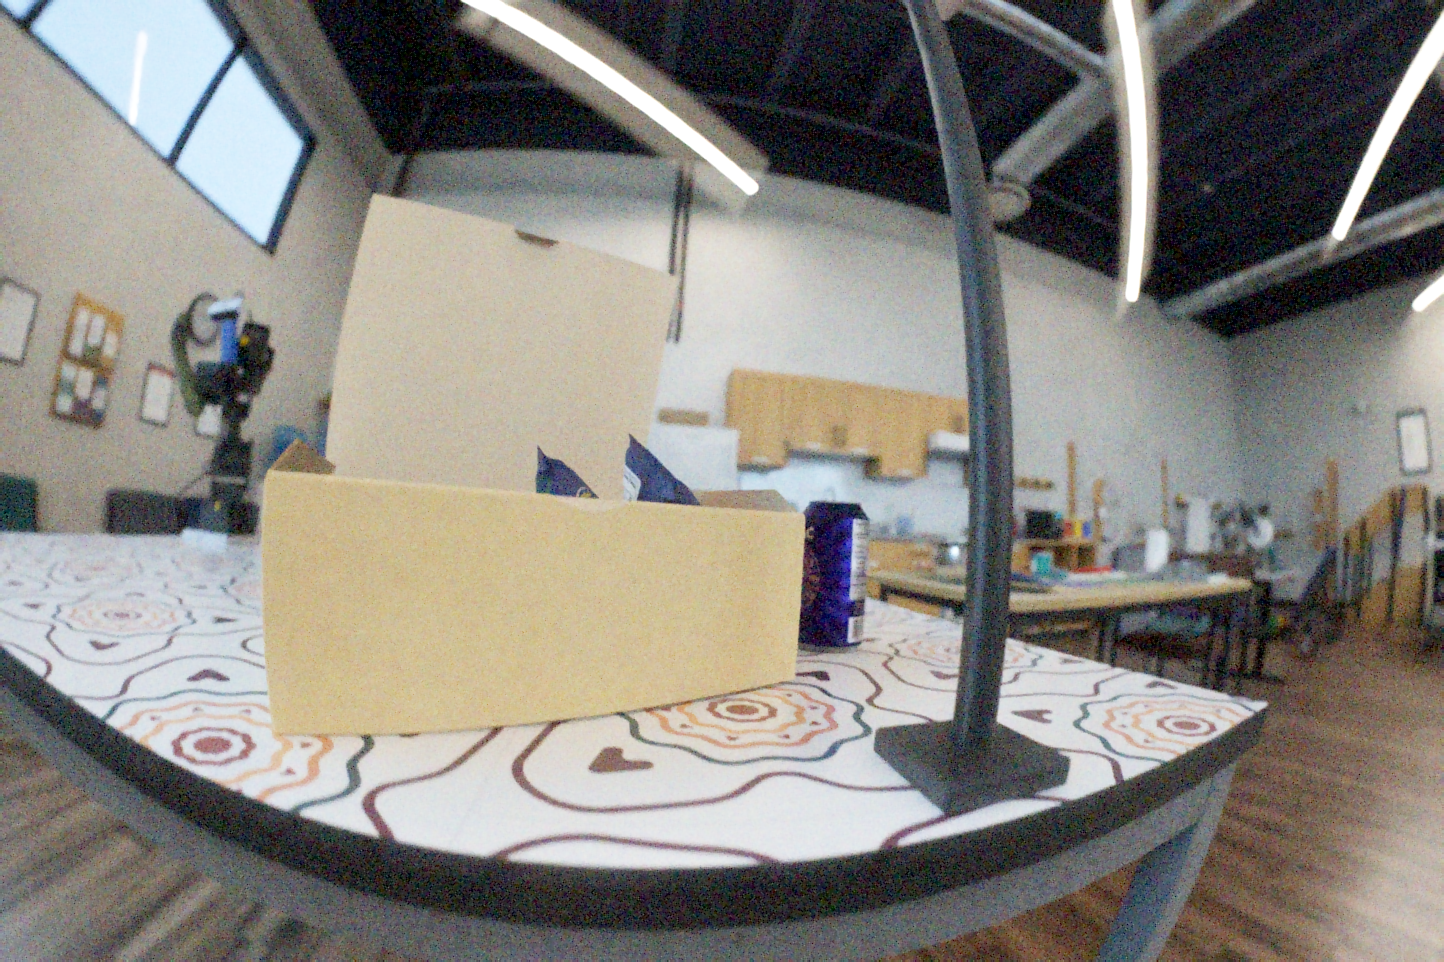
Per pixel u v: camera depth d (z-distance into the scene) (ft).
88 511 3.972
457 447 1.261
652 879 0.385
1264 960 0.920
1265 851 1.982
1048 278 15.754
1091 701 0.785
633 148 13.587
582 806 0.481
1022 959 2.181
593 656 0.745
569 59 13.470
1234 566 5.510
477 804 0.450
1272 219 11.569
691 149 13.333
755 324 13.776
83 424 3.751
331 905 0.358
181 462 6.443
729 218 13.885
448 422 1.234
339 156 9.780
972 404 0.602
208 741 0.387
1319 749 2.958
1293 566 13.785
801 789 0.549
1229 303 17.428
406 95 12.074
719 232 13.805
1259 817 2.516
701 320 13.546
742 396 12.515
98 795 0.285
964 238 0.610
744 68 14.108
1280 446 14.923
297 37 6.038
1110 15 7.793
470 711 0.631
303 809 0.348
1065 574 5.347
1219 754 0.508
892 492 14.056
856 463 13.935
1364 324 8.583
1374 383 8.518
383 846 0.351
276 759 0.417
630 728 0.719
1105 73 6.852
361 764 0.472
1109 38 6.141
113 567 0.983
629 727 0.723
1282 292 13.611
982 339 0.590
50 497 3.057
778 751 0.662
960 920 0.459
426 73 12.672
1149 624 6.211
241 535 2.480
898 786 0.546
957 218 0.620
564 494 0.996
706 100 12.956
